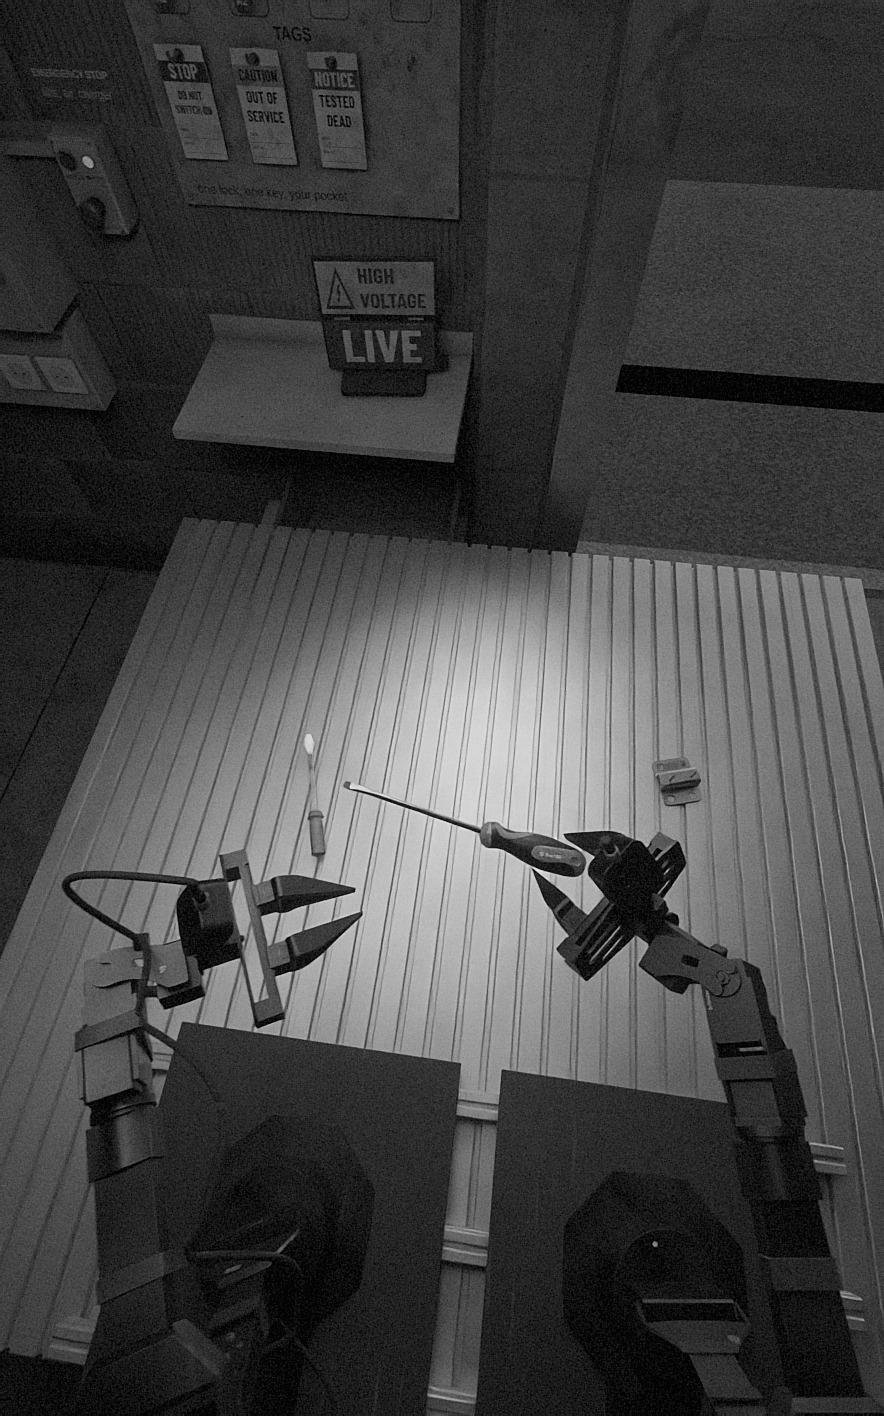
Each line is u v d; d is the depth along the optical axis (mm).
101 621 2199
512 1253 783
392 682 1193
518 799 1085
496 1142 835
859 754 1114
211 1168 819
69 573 2297
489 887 1019
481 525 1826
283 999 949
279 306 1378
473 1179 857
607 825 1075
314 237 1253
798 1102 503
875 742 1126
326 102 1041
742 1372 575
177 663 1218
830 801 1076
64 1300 797
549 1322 753
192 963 568
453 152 1092
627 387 2730
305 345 1434
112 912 1010
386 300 1234
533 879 1024
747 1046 527
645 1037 920
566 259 1203
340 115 1054
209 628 1254
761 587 1281
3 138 1154
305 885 618
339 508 1815
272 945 583
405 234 1226
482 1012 937
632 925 596
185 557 1349
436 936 987
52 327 1337
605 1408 719
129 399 1643
